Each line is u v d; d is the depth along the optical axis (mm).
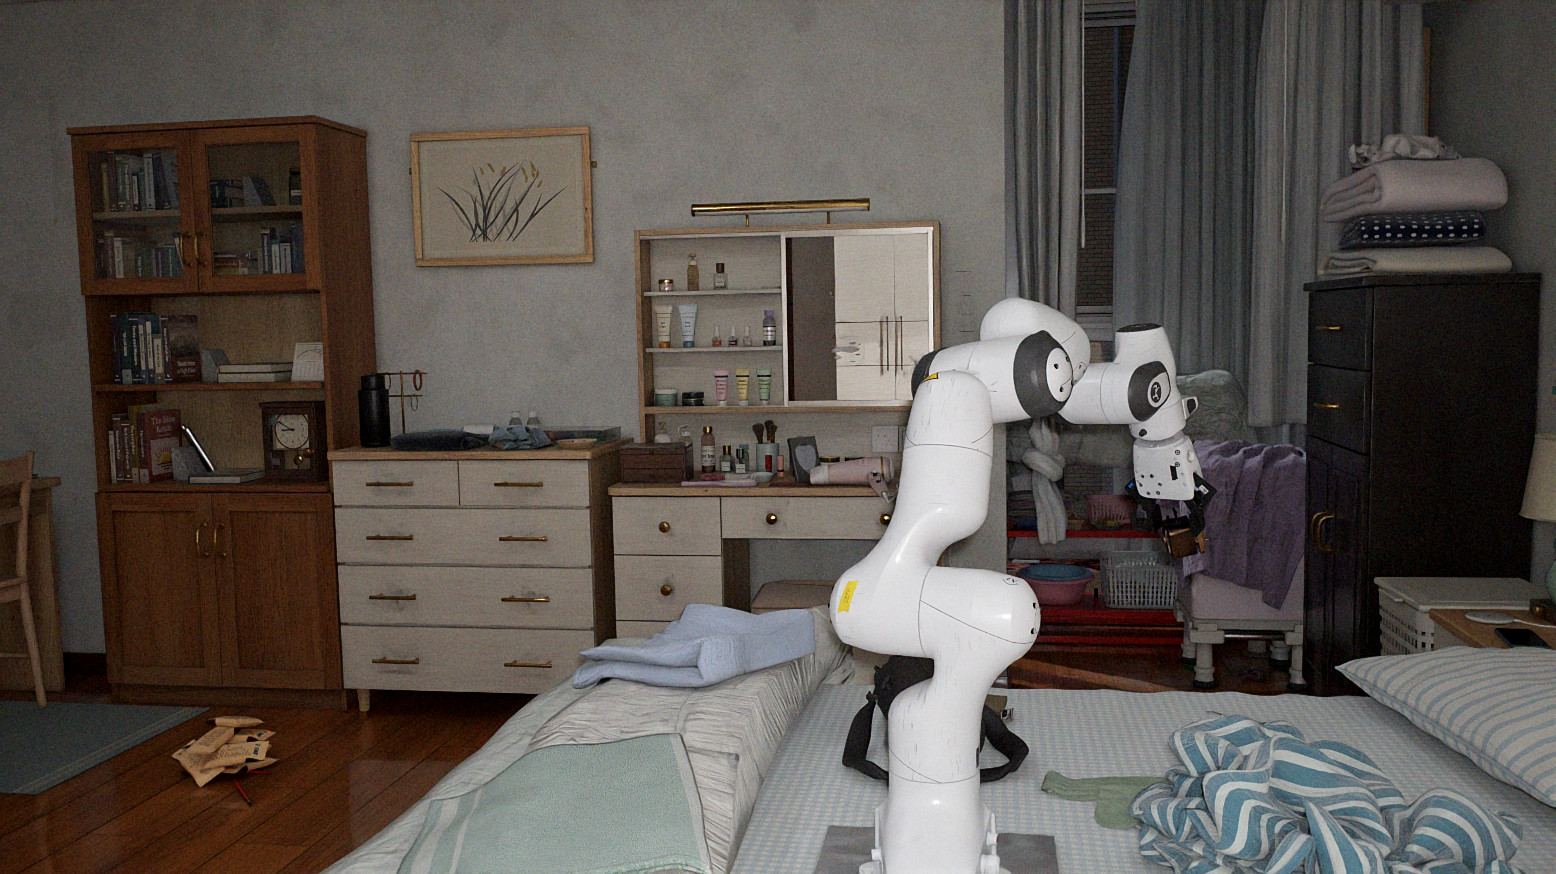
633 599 3834
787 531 3740
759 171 4099
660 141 4141
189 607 4194
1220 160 5181
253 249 4384
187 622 4200
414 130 4270
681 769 1591
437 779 3499
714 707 1858
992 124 3970
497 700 4233
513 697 4264
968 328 4039
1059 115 4029
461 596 3913
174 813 3284
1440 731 1966
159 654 4228
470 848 1402
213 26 4351
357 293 4234
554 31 4164
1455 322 3279
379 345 4360
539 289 4252
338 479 3942
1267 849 1475
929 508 1519
